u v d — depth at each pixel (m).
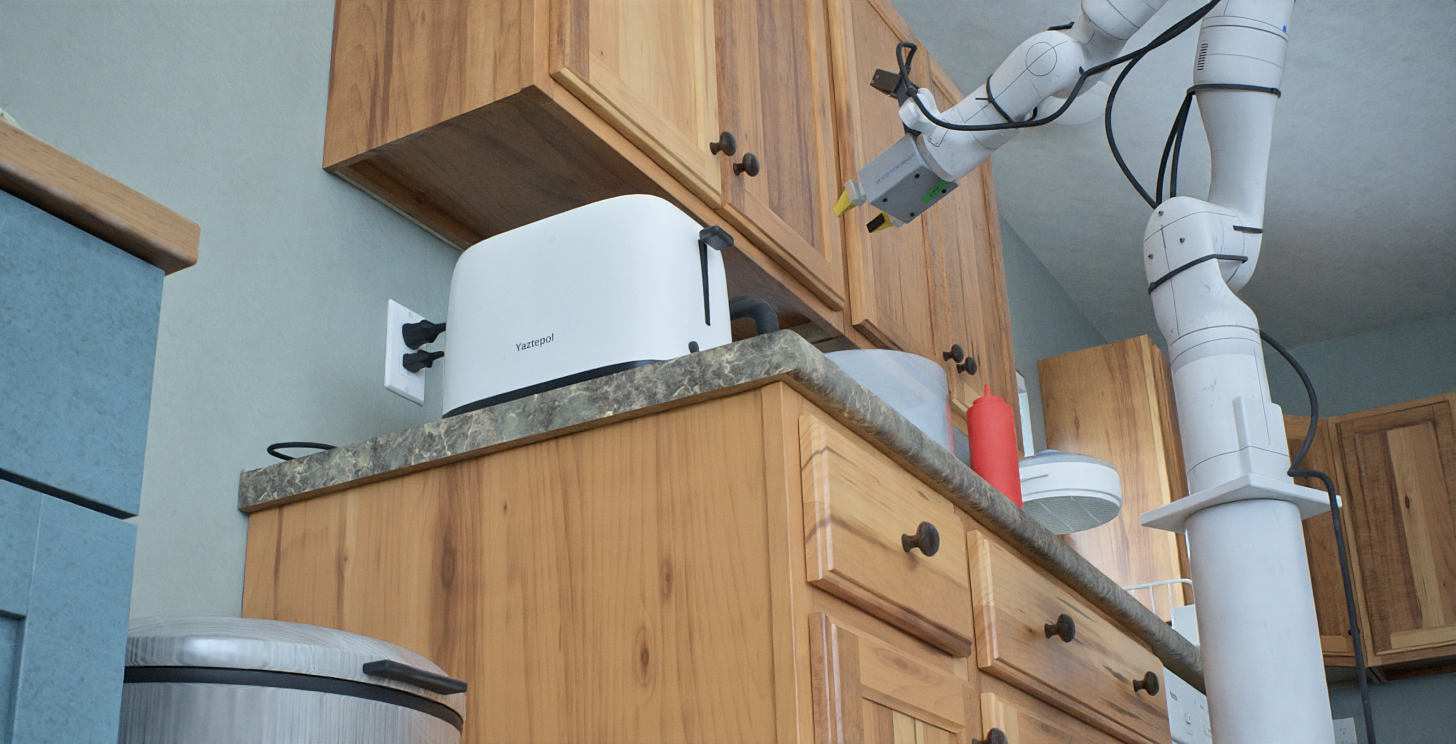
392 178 1.886
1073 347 4.613
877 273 2.385
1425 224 4.263
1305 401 4.987
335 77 1.852
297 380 1.708
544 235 1.488
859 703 1.242
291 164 1.771
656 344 1.392
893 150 1.852
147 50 1.609
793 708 1.195
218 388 1.603
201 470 1.559
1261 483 1.435
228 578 1.561
